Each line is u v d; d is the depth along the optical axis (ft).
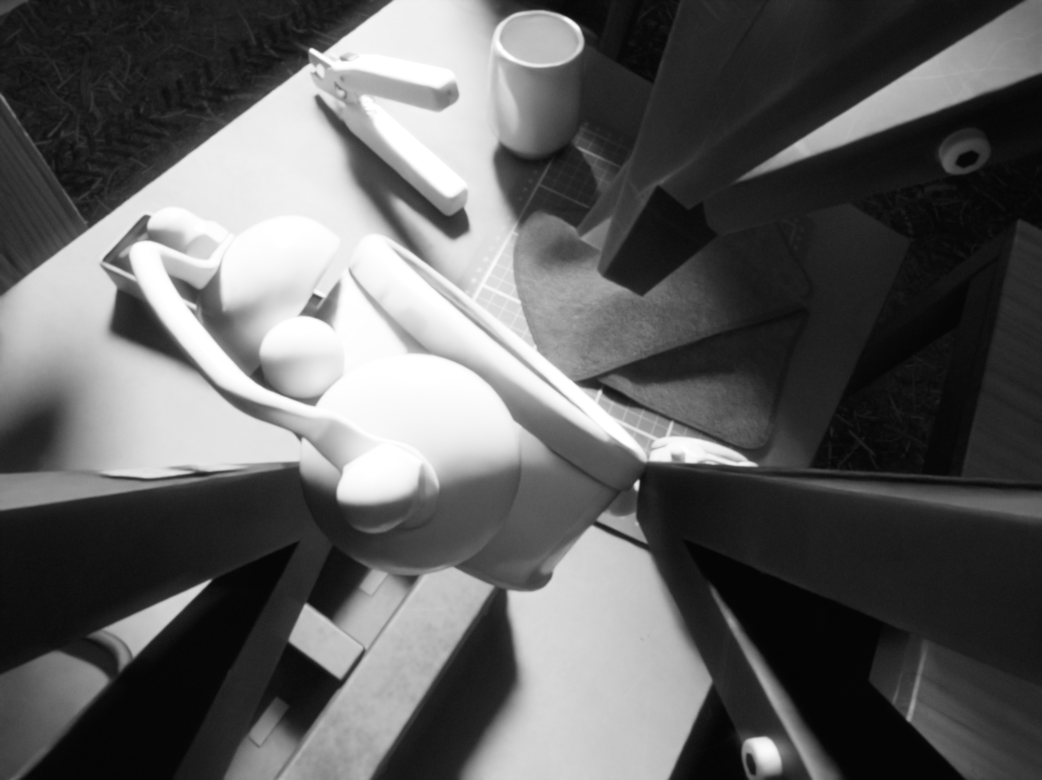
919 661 1.310
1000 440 1.561
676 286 1.423
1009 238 1.890
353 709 0.942
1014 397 1.622
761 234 1.624
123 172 5.031
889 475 0.213
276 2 6.047
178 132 5.269
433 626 1.005
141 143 5.153
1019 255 1.835
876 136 0.232
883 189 0.252
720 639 0.251
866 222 1.749
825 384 1.510
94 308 1.285
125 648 1.027
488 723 1.106
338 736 0.925
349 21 6.107
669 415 1.386
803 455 1.423
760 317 1.455
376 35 1.722
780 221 1.683
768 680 0.223
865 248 1.709
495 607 1.184
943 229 6.330
